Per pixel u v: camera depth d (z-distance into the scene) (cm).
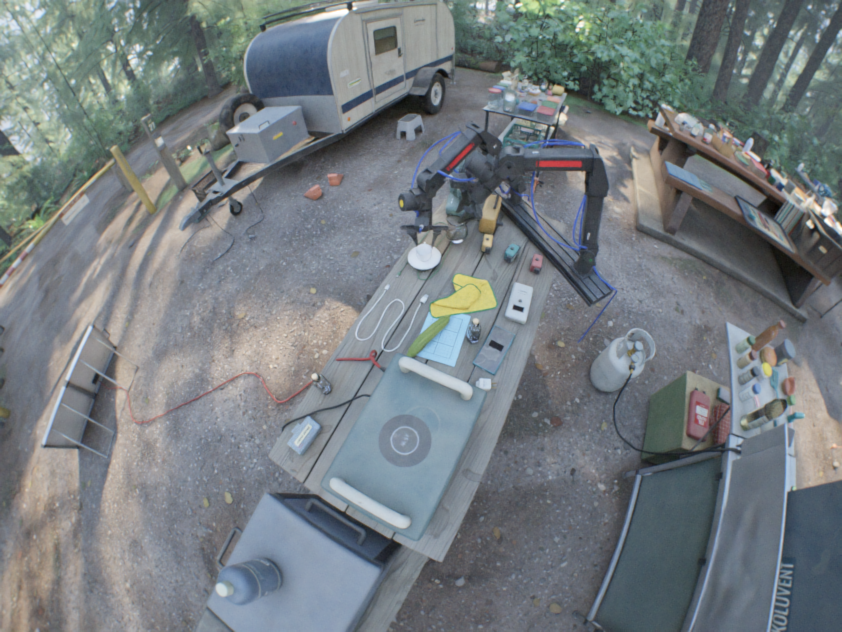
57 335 174.3
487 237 110.3
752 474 49.7
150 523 102.1
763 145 405.7
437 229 103.1
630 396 156.9
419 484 49.3
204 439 140.7
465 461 71.2
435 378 56.4
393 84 297.5
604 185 68.9
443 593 103.4
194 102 695.1
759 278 200.7
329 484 48.6
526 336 91.5
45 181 471.1
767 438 49.9
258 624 40.2
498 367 85.1
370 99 277.1
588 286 97.3
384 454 52.3
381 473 50.3
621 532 103.0
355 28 204.5
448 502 65.3
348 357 87.8
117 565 76.9
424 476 50.1
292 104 257.4
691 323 183.7
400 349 89.4
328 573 51.9
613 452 139.2
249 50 221.5
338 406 77.5
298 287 204.9
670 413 124.0
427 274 105.6
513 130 263.8
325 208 256.4
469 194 84.5
